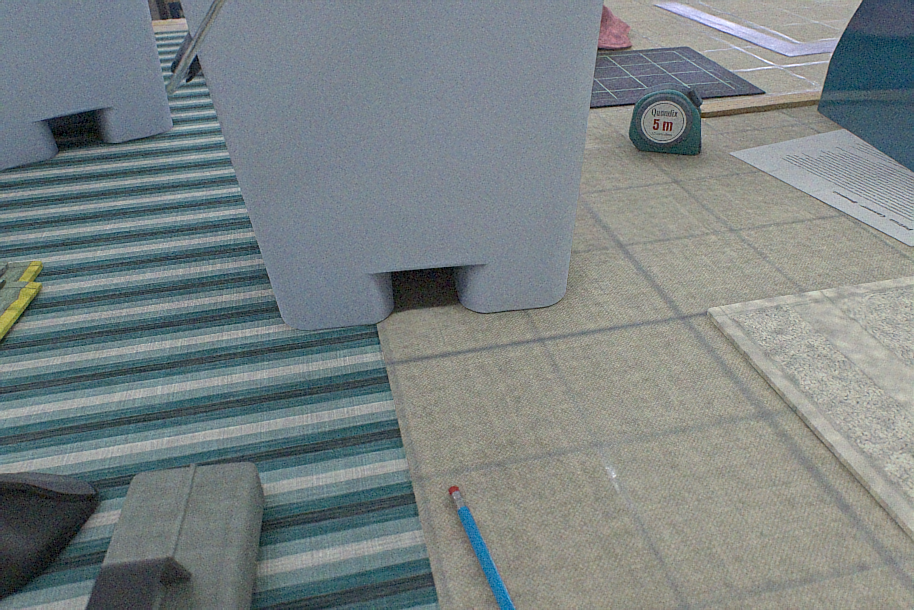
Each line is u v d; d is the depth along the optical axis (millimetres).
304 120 395
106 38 729
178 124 832
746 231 582
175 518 316
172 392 434
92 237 604
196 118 848
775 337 457
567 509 353
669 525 343
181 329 489
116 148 774
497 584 312
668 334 470
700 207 620
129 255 577
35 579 327
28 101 715
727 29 1122
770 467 372
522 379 436
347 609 310
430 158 419
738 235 577
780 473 368
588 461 379
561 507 354
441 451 388
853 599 308
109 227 619
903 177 657
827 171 672
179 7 2467
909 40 657
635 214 613
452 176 428
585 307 498
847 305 484
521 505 356
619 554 330
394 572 325
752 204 622
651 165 698
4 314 496
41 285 535
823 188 642
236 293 525
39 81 712
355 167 416
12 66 693
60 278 550
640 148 725
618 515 349
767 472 369
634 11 1253
